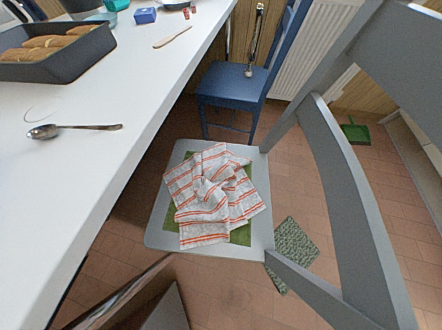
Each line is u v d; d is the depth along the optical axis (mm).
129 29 337
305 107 234
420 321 536
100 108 177
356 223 133
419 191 802
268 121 1132
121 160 134
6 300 82
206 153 436
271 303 580
